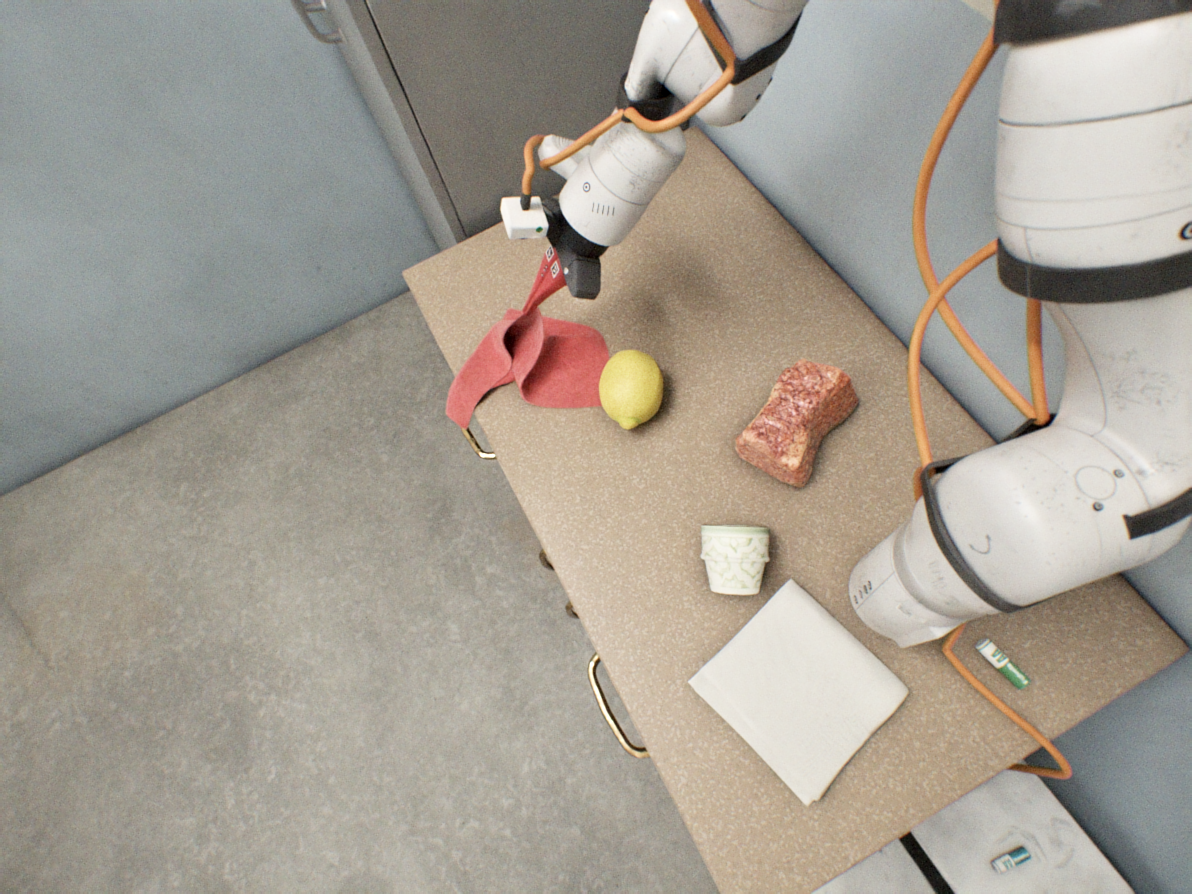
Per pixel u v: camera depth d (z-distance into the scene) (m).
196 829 1.428
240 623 1.614
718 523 0.686
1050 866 0.814
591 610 0.666
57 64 1.138
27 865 1.442
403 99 0.721
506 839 1.341
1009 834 0.833
